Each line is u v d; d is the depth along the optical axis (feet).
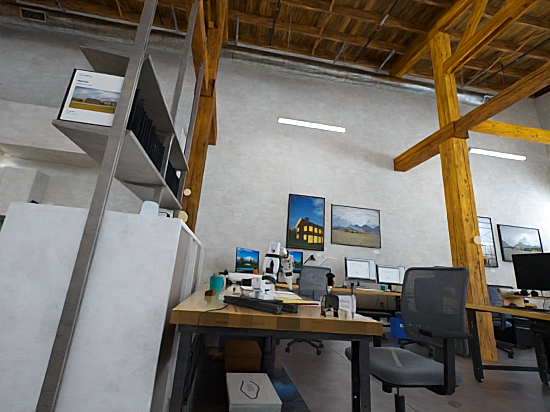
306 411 4.757
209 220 16.548
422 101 21.686
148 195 7.736
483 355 11.663
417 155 17.198
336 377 8.221
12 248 3.486
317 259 16.949
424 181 19.709
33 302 3.367
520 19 16.673
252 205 17.221
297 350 10.836
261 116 19.034
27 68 17.308
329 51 21.329
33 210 3.642
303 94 20.081
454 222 13.775
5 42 17.541
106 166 3.839
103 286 3.533
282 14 18.526
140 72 4.901
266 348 8.799
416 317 5.667
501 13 12.633
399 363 4.493
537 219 20.376
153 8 4.691
